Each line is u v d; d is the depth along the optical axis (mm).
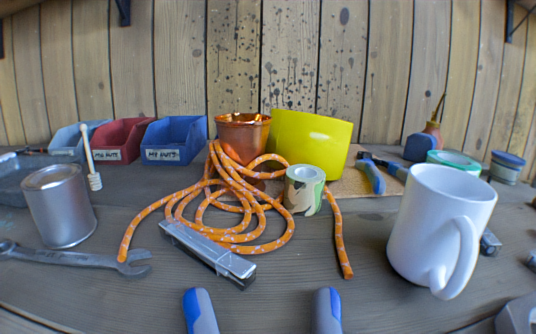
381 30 537
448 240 145
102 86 571
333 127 320
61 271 170
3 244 170
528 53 529
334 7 518
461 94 600
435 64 568
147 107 602
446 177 199
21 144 617
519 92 591
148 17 510
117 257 194
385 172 429
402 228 182
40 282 151
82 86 565
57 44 508
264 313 160
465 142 661
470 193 178
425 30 532
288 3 515
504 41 524
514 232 227
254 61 571
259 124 291
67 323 123
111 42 527
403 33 538
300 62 573
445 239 146
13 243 175
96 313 139
